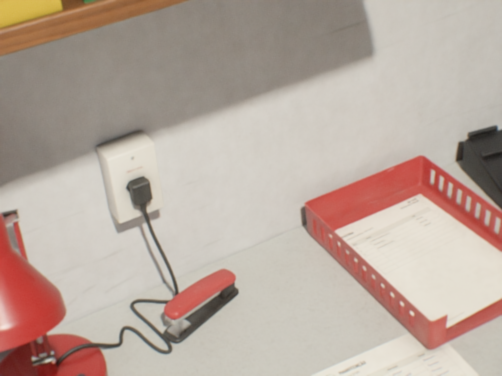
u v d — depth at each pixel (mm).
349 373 1297
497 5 1554
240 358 1337
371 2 1412
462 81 1606
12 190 1260
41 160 1259
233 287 1437
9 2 817
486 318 1348
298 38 1376
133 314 1431
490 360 1298
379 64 1486
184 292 1377
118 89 1263
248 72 1361
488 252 1476
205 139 1384
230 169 1439
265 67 1372
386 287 1362
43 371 1296
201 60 1308
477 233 1521
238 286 1465
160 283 1487
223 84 1349
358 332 1362
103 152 1272
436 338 1305
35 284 930
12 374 1320
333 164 1549
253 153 1446
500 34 1594
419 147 1637
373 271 1381
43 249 1336
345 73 1459
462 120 1659
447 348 1322
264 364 1324
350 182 1593
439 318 1282
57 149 1263
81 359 1334
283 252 1525
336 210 1572
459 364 1295
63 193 1305
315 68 1422
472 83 1622
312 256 1511
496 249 1481
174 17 1250
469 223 1543
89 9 851
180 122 1344
